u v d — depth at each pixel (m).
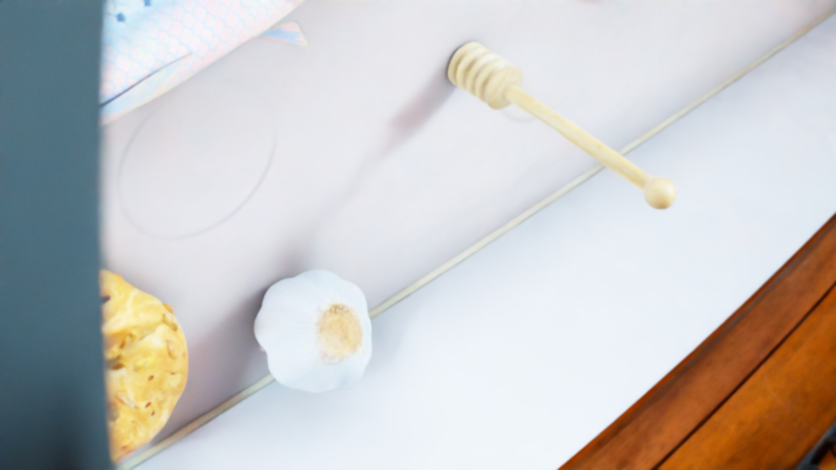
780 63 0.590
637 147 0.520
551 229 0.470
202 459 0.369
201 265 0.328
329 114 0.329
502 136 0.418
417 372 0.404
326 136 0.335
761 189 0.494
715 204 0.484
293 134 0.322
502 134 0.417
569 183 0.491
